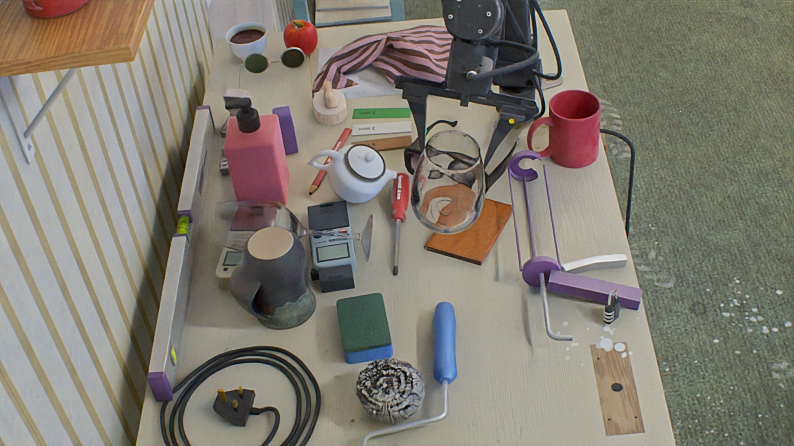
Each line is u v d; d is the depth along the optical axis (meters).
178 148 1.808
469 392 1.331
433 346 1.394
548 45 1.894
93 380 1.281
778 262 2.513
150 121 1.638
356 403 1.336
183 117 1.858
